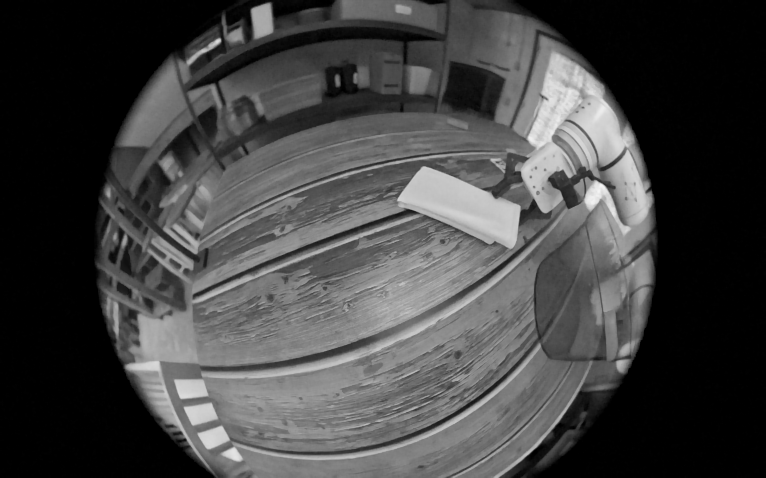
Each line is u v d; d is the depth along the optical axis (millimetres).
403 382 173
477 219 233
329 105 794
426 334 207
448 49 781
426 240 280
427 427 129
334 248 274
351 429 132
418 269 255
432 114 643
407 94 917
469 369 173
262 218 312
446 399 153
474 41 563
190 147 1072
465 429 115
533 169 157
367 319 219
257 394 144
